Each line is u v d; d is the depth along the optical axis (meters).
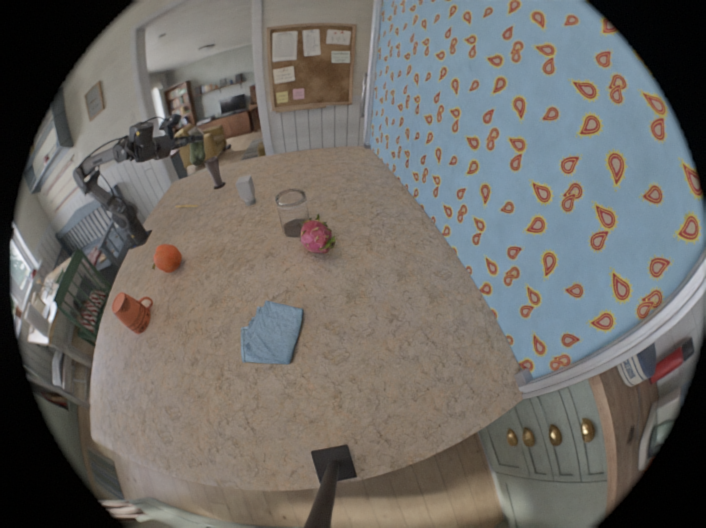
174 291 0.392
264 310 0.373
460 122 0.373
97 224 0.891
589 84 0.074
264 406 0.276
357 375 0.327
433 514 0.513
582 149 0.144
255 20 0.494
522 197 0.286
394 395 0.307
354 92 1.104
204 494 0.440
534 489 0.287
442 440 0.253
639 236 0.088
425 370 0.335
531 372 0.295
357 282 0.449
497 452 0.584
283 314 0.372
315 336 0.367
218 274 0.436
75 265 0.369
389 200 0.661
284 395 0.294
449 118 0.402
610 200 0.125
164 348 0.301
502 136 0.283
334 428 0.267
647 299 0.077
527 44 0.122
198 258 0.463
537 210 0.261
